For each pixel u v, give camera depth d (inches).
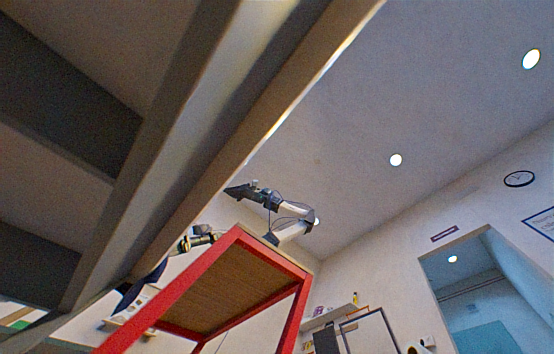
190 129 9.72
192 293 25.88
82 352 41.69
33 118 8.98
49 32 10.94
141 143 9.02
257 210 132.44
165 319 30.47
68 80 11.08
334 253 157.31
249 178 117.90
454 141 103.73
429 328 65.00
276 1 7.33
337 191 122.91
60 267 20.52
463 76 86.65
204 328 32.32
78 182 16.69
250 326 89.14
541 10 74.09
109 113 11.87
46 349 40.79
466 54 82.07
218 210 110.78
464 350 130.88
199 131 10.48
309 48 11.26
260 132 14.09
